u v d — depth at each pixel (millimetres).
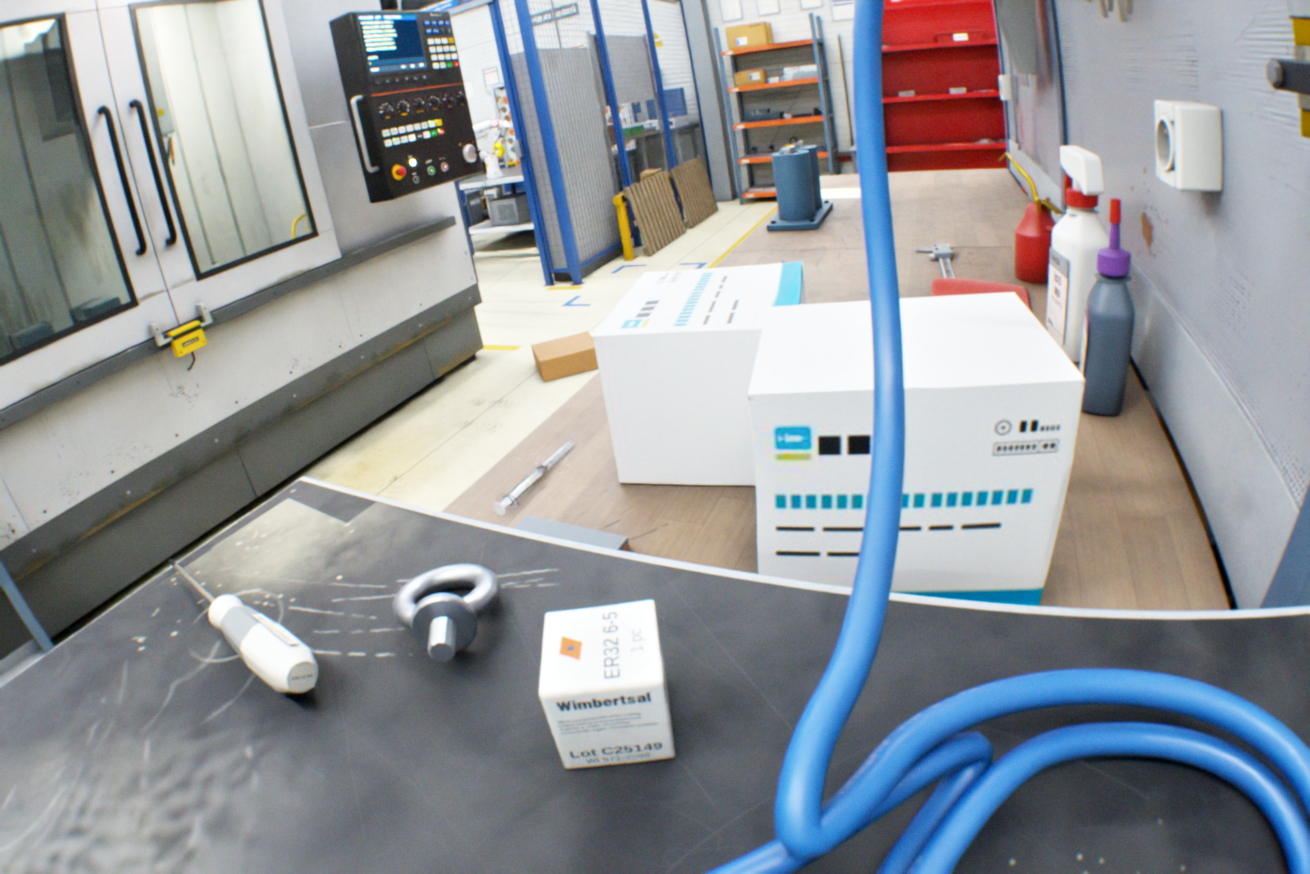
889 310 231
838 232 1335
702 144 7026
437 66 2744
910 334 382
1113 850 113
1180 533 343
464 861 176
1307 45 128
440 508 2252
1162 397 476
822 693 156
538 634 281
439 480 2443
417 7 2928
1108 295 479
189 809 198
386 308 3001
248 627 272
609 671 197
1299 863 55
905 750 148
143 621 321
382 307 2980
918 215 1362
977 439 315
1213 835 93
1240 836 85
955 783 152
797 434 353
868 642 164
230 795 207
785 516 376
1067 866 117
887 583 178
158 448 2059
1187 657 162
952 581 353
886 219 237
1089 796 135
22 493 1626
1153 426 466
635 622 217
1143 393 518
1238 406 308
